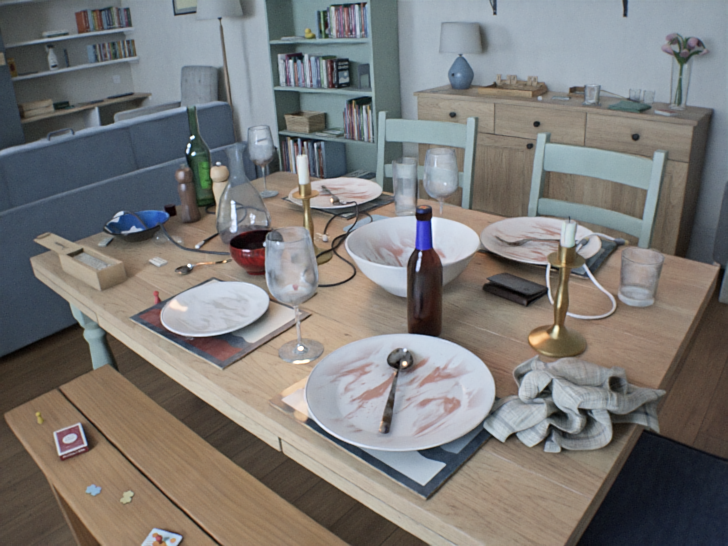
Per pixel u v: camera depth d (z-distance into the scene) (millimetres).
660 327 936
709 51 2333
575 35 2880
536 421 709
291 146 4331
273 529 972
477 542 583
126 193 2530
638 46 2679
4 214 2143
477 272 1181
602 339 919
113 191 2479
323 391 815
